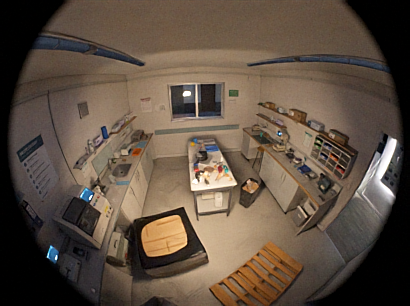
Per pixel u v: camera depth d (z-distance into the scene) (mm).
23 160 382
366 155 898
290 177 2021
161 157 4271
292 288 798
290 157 2397
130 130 3515
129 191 1895
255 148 3823
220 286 1104
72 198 916
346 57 536
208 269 1376
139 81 3214
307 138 2201
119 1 262
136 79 3173
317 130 1751
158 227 1603
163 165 3880
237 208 2467
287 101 2697
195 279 1219
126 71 2519
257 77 3634
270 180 2681
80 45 441
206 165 2348
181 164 3934
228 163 3942
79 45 432
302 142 2354
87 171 1542
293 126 2608
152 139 3903
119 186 1781
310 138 2117
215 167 2247
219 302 857
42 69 412
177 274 1278
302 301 497
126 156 2609
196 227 2102
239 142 4482
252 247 1661
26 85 343
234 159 4126
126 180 1925
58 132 977
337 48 513
